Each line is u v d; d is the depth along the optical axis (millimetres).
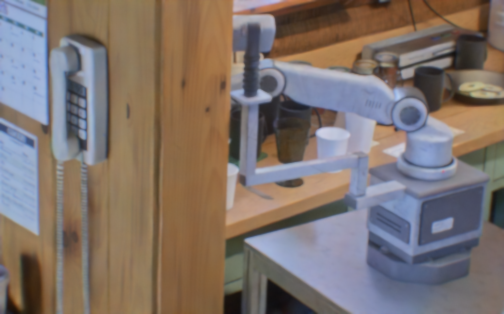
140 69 2463
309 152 3504
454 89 3985
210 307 2707
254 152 2667
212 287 2694
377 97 2881
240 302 4161
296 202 3226
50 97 2732
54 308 2901
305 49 4021
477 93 3922
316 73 2870
